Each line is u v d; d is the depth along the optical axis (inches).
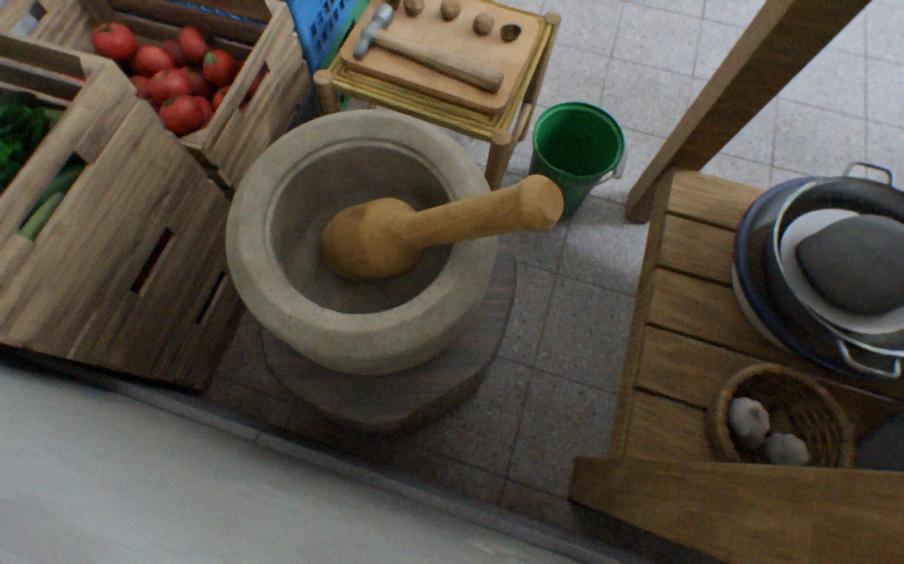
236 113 28.64
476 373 24.28
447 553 15.06
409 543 14.59
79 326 21.94
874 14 49.26
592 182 34.64
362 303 23.08
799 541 11.72
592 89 45.63
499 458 33.67
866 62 46.94
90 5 35.16
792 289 24.13
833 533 10.84
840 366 24.14
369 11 30.65
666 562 31.38
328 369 24.25
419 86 28.71
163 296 27.14
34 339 19.86
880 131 43.93
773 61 23.71
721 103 26.93
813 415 24.96
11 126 19.38
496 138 27.81
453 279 17.20
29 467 9.49
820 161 42.73
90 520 7.95
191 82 33.76
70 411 16.65
